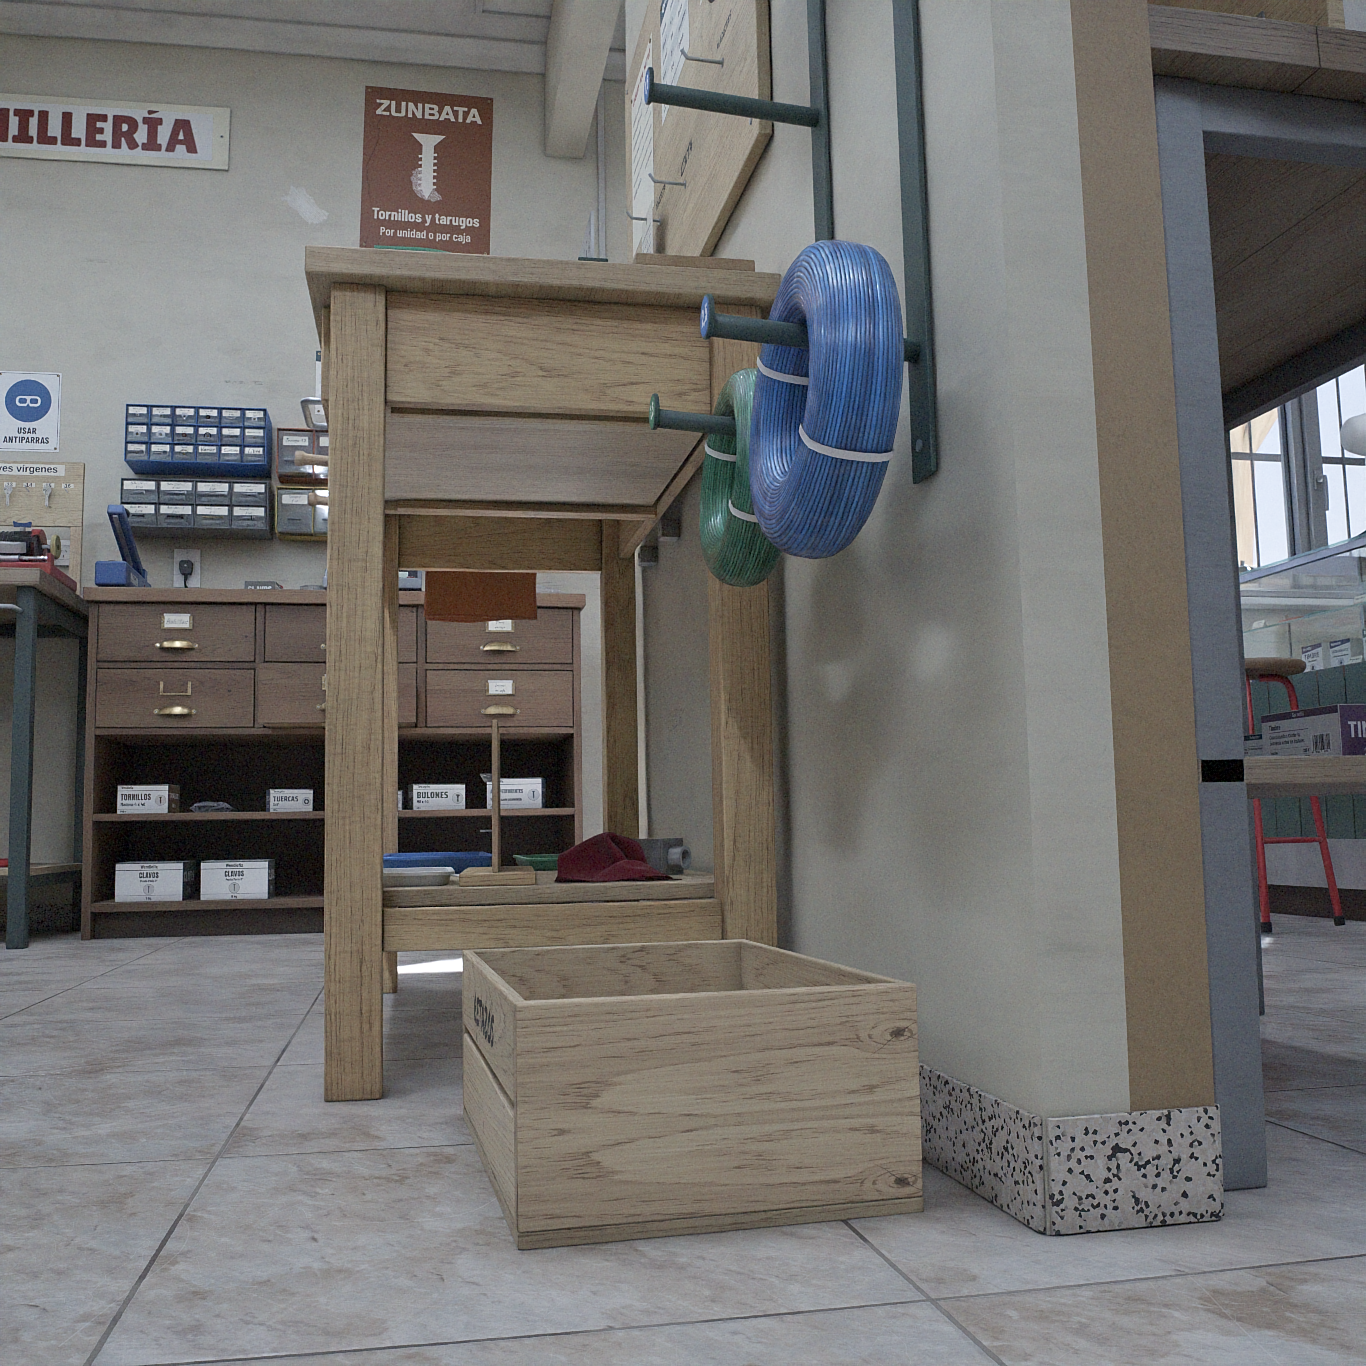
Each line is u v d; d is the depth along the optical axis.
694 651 1.882
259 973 2.461
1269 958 2.387
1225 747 0.935
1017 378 0.873
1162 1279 0.731
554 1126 0.820
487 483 1.741
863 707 1.164
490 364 1.385
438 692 3.530
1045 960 0.834
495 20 4.052
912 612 1.048
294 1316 0.699
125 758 3.716
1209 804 0.928
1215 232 1.256
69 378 3.860
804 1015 0.866
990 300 0.903
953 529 0.967
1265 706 3.479
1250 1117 0.909
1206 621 0.942
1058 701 0.854
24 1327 0.684
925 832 1.020
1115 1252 0.780
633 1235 0.825
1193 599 0.942
